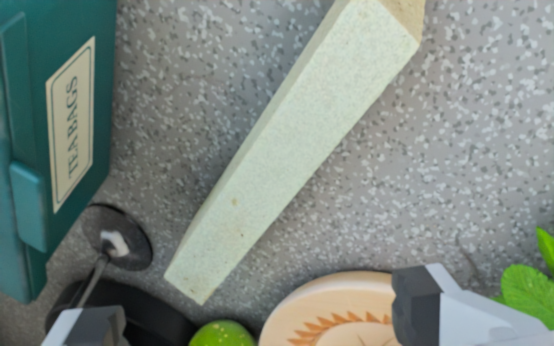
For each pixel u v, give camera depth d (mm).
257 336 363
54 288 397
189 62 236
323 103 180
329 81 174
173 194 294
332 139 189
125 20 231
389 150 238
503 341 85
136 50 239
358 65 168
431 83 212
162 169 284
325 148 192
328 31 165
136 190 300
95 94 234
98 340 103
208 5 216
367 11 156
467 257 266
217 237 241
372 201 260
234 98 242
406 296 121
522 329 101
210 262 254
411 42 159
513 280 230
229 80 236
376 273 284
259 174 209
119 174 295
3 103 159
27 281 225
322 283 285
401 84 216
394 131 231
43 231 195
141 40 235
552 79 198
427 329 119
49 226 234
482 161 229
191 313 366
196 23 223
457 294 117
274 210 220
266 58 224
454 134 224
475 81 207
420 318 118
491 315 106
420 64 208
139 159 283
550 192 230
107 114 257
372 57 165
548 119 209
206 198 288
